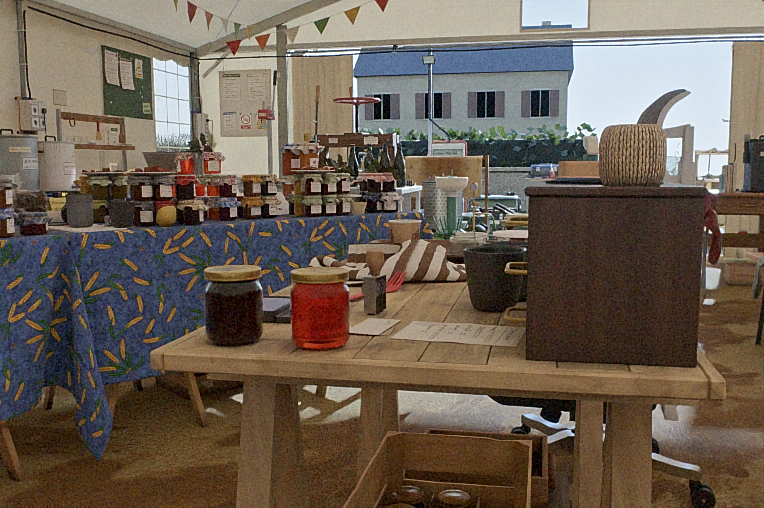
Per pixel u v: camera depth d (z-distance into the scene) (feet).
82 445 8.484
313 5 26.073
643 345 2.458
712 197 17.487
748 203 18.789
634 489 2.847
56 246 7.428
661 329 2.440
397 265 4.204
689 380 2.315
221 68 27.407
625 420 2.885
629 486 2.852
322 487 7.360
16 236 7.338
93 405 7.477
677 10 23.917
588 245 2.456
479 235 5.623
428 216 22.729
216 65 27.157
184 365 2.676
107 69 21.911
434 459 5.090
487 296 3.353
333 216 9.979
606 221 2.434
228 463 7.968
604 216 2.434
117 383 8.309
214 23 25.328
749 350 12.645
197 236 8.508
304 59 26.607
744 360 11.998
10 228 7.186
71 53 20.322
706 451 8.185
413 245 4.383
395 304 3.601
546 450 5.626
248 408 3.204
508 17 25.042
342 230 9.871
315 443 8.543
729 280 19.472
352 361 2.548
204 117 27.297
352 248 4.753
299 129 26.978
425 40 25.550
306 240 9.524
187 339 2.897
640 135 2.409
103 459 8.074
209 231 8.595
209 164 9.296
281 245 9.257
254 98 27.202
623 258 2.438
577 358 2.509
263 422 3.183
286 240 9.294
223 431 8.943
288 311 3.334
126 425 9.154
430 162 24.137
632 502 2.843
